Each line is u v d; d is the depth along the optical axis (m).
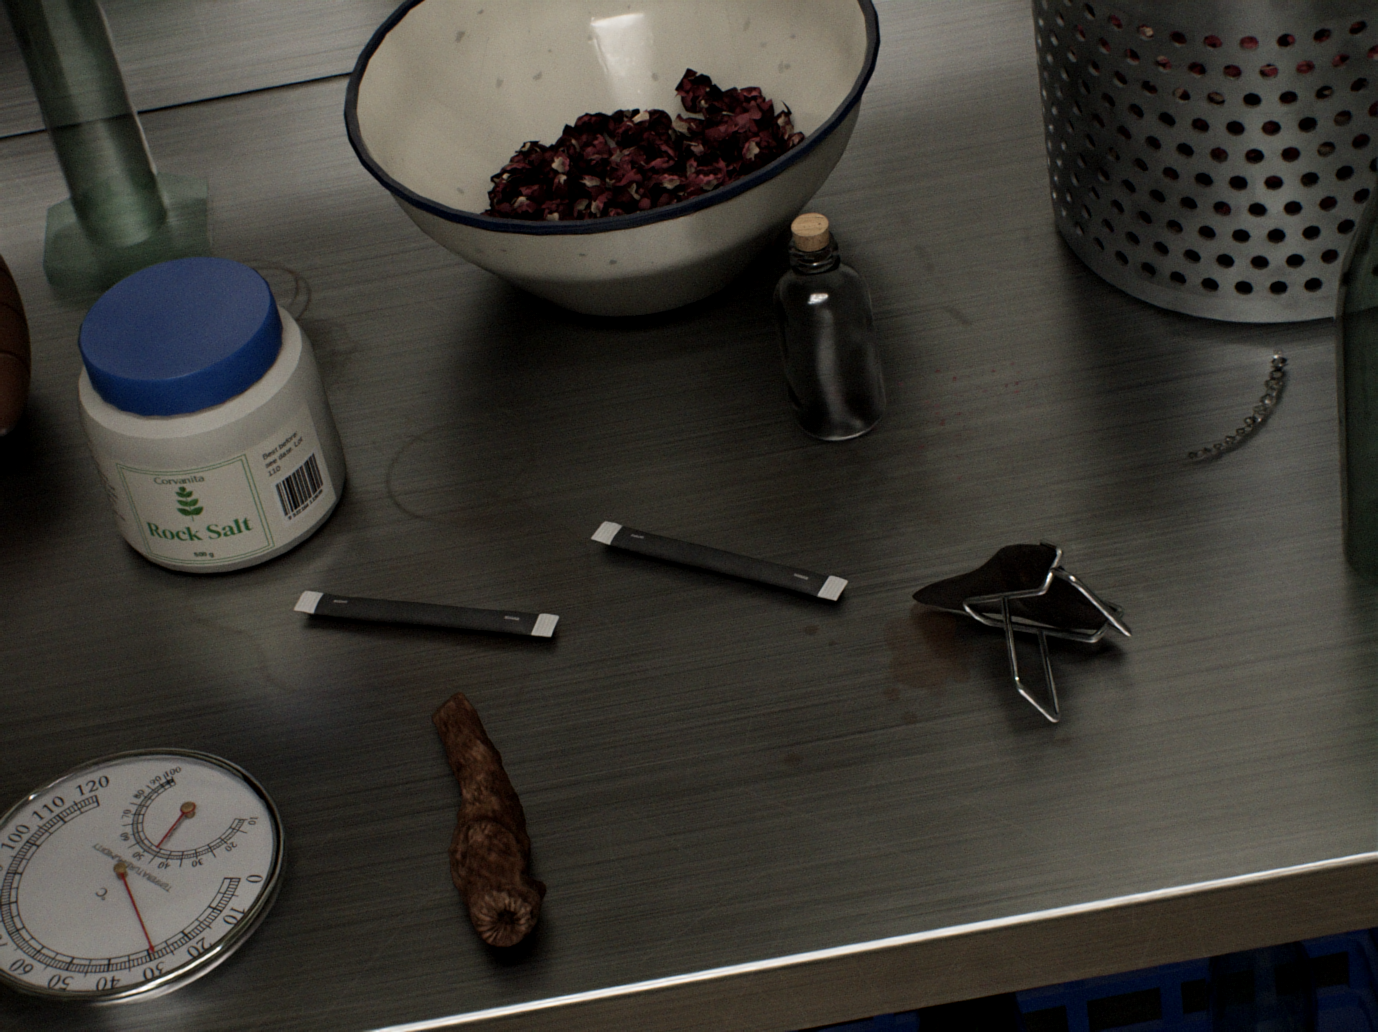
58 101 1.645
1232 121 1.335
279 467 1.364
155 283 1.378
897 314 1.449
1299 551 1.304
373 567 1.379
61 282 1.560
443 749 1.295
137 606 1.384
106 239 1.580
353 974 1.217
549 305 1.491
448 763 1.289
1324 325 1.401
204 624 1.369
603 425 1.424
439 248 1.535
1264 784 1.217
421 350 1.481
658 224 1.374
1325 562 1.297
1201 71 1.359
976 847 1.216
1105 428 1.374
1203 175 1.359
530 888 1.205
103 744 1.326
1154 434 1.367
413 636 1.345
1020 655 1.285
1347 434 1.349
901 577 1.327
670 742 1.279
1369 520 1.310
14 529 1.433
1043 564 1.249
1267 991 1.943
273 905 1.248
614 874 1.233
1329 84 1.316
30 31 1.617
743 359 1.442
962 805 1.232
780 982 1.196
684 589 1.341
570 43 1.553
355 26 1.634
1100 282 1.444
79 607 1.389
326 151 1.606
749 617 1.323
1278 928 1.204
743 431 1.407
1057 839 1.213
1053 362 1.410
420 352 1.480
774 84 1.525
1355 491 1.324
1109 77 1.350
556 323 1.481
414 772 1.288
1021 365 1.411
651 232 1.378
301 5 1.623
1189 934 1.201
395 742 1.302
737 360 1.442
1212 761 1.229
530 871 1.241
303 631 1.357
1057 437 1.374
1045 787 1.233
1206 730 1.241
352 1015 1.202
